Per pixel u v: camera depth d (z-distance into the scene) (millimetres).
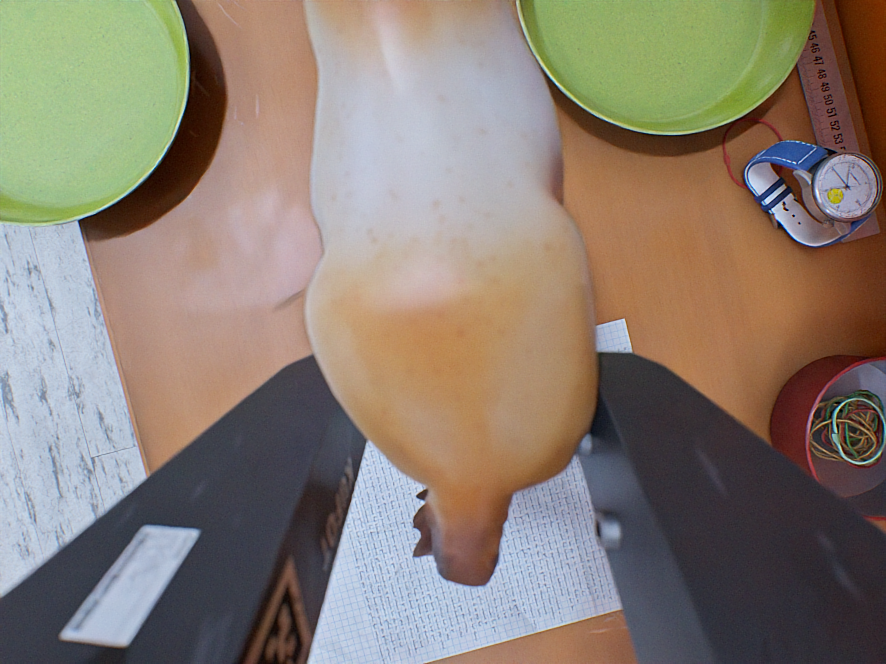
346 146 74
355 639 329
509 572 332
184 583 56
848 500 328
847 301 338
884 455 337
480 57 70
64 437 1206
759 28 326
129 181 314
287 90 325
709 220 334
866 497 329
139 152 315
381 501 329
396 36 68
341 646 329
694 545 58
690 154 333
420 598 330
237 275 325
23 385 1201
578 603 334
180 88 312
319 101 84
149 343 324
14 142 314
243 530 63
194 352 325
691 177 334
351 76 72
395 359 68
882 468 337
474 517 80
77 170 314
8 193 313
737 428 76
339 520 86
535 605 333
